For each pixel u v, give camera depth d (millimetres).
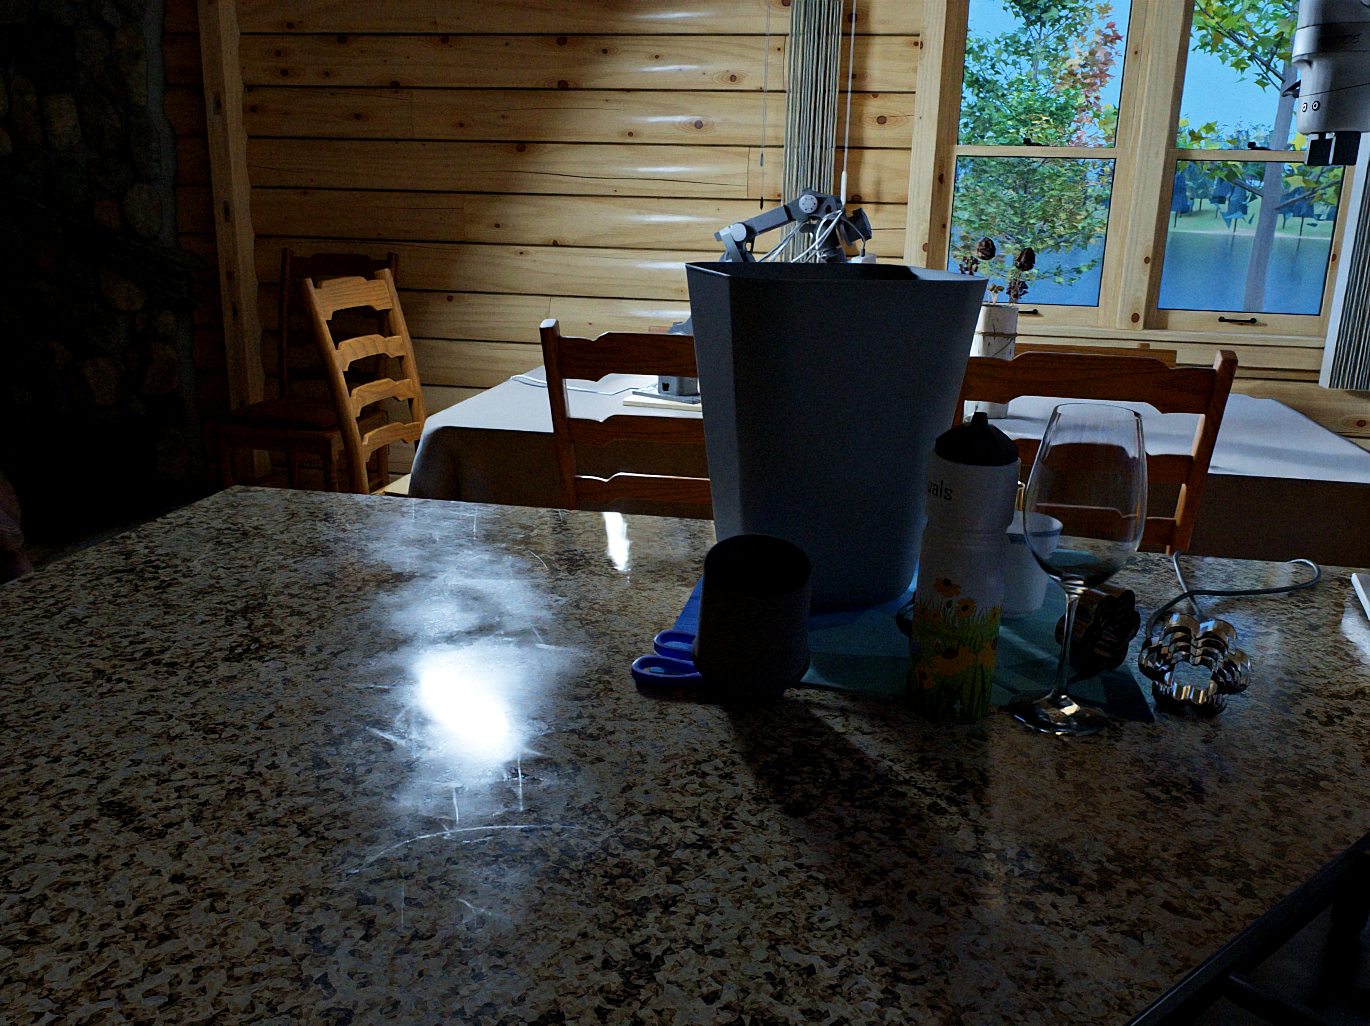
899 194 3949
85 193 4407
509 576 1128
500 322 4317
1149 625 1024
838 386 953
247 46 4224
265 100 4262
